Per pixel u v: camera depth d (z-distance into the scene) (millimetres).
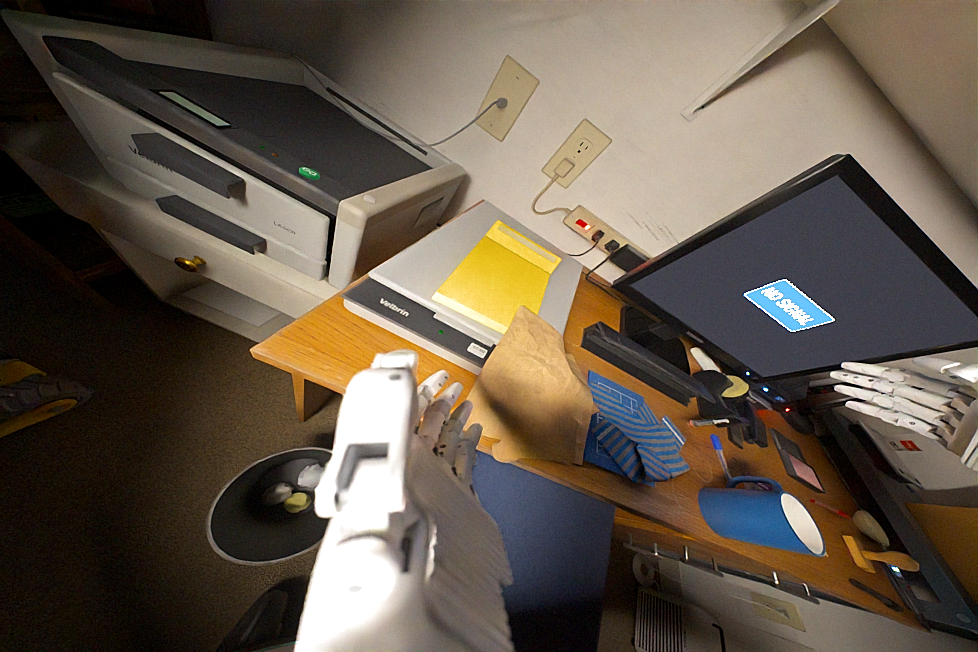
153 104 271
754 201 354
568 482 312
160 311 798
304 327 265
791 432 733
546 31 400
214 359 795
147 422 663
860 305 403
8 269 695
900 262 348
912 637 663
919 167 406
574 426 323
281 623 542
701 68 388
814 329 454
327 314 284
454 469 148
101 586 517
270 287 475
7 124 361
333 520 81
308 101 446
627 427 406
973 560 565
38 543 511
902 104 353
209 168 289
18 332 644
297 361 245
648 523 637
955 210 433
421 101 514
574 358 449
